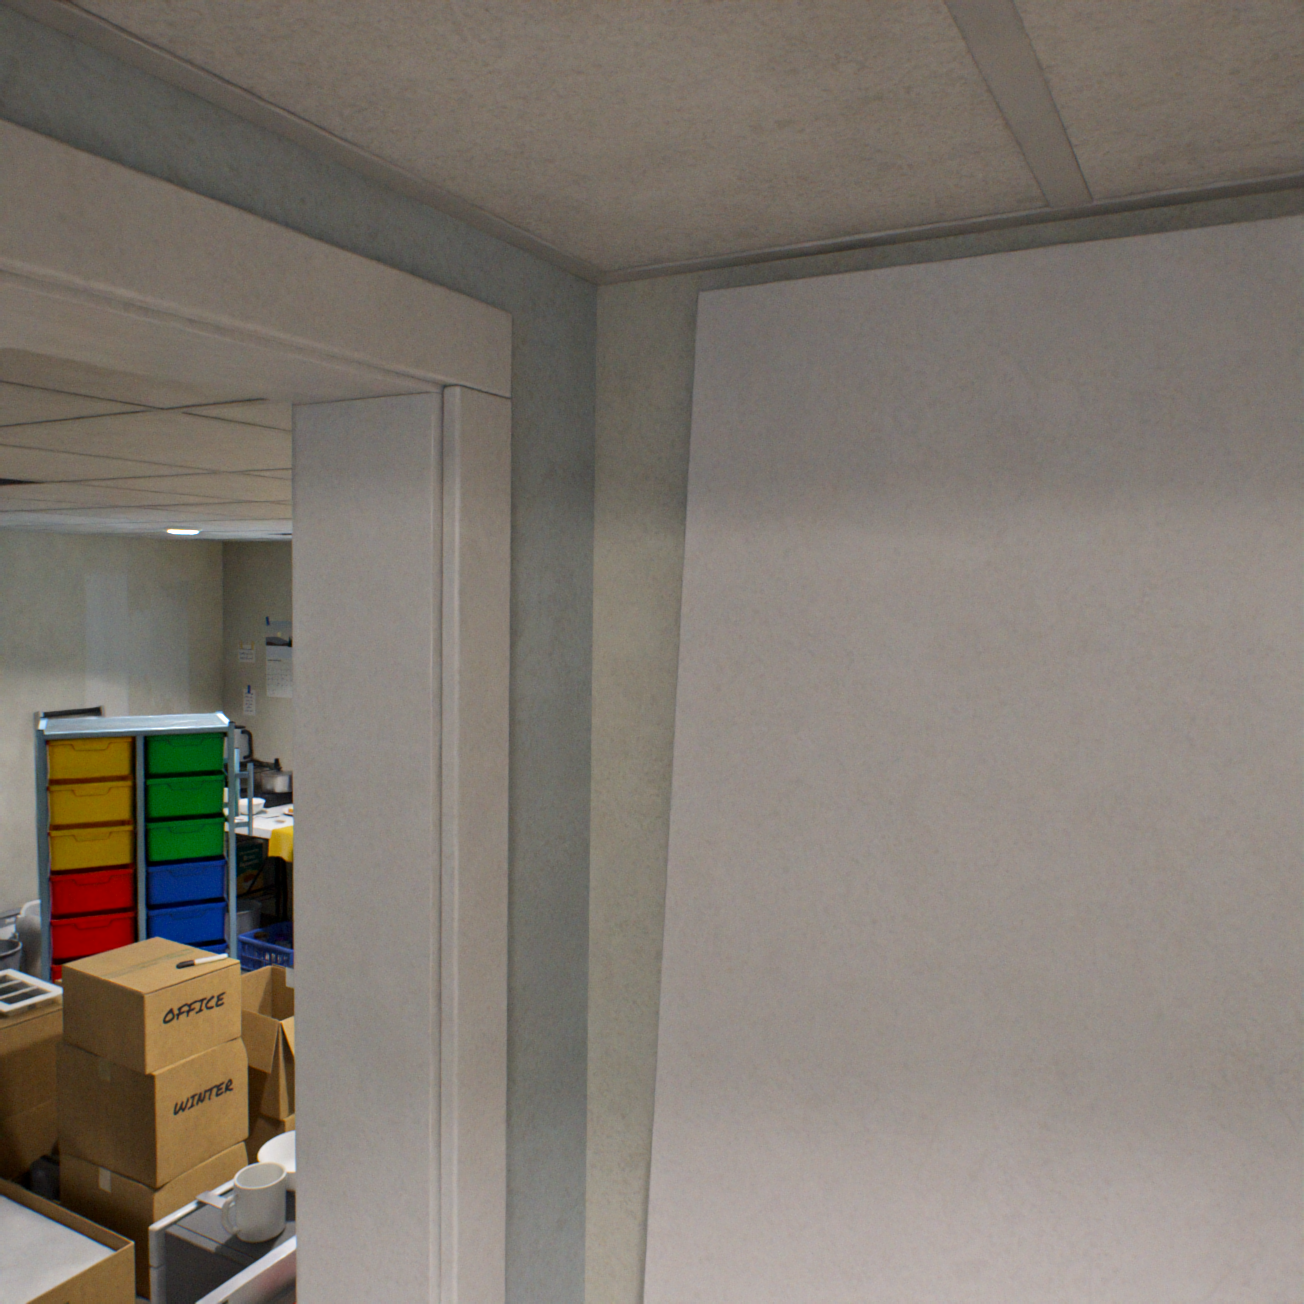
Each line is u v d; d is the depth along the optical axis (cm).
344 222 60.2
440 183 63.3
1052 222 67.3
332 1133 74.3
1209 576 60.8
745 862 73.6
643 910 83.6
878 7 43.4
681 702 76.4
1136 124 53.7
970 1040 66.0
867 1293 68.4
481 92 51.5
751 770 73.7
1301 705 58.4
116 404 142.8
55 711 541.7
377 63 48.7
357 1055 72.8
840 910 70.3
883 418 70.2
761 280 76.8
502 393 71.3
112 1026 288.4
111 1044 289.0
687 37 46.0
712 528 75.8
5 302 46.9
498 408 70.9
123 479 248.4
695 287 79.3
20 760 530.2
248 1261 165.3
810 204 65.8
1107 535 63.4
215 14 44.6
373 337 60.7
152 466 221.7
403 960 70.4
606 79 50.0
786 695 72.7
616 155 58.8
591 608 84.5
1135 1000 61.7
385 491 69.5
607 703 84.4
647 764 82.9
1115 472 63.3
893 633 69.3
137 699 585.4
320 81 50.5
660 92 51.2
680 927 75.8
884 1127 68.3
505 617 72.5
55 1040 331.4
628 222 69.6
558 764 81.3
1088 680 63.6
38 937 499.0
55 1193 312.4
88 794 429.2
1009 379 66.5
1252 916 59.1
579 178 62.2
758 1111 72.4
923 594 68.5
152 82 49.5
